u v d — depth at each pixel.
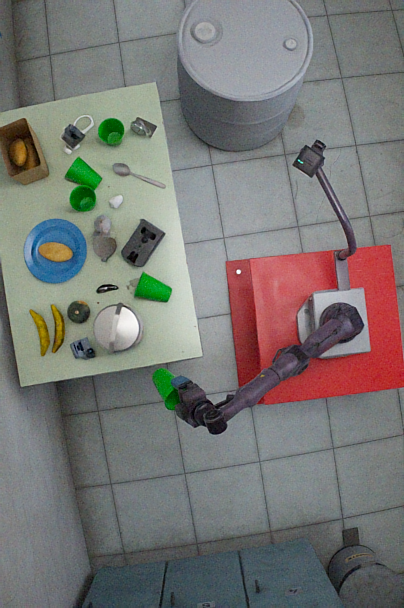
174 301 2.321
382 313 2.477
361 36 3.139
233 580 2.535
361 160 3.109
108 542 3.017
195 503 3.029
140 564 2.900
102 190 2.337
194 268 3.079
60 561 2.504
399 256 3.089
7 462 2.110
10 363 2.358
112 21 3.133
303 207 3.096
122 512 3.024
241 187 3.098
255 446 3.044
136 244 2.278
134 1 3.139
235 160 3.104
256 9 2.394
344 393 2.463
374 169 3.108
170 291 2.275
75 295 2.319
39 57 3.121
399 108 3.123
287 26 2.391
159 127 2.349
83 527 3.019
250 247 3.085
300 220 3.093
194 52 2.384
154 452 3.039
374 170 3.107
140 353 2.312
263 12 2.394
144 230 2.282
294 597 2.253
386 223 3.096
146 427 3.044
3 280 2.323
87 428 3.041
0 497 1.967
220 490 3.033
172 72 3.122
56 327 2.284
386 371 2.468
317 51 3.133
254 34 2.389
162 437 3.042
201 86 2.385
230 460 3.040
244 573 2.596
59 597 2.370
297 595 2.273
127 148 2.344
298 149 3.109
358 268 2.485
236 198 3.095
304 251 3.087
